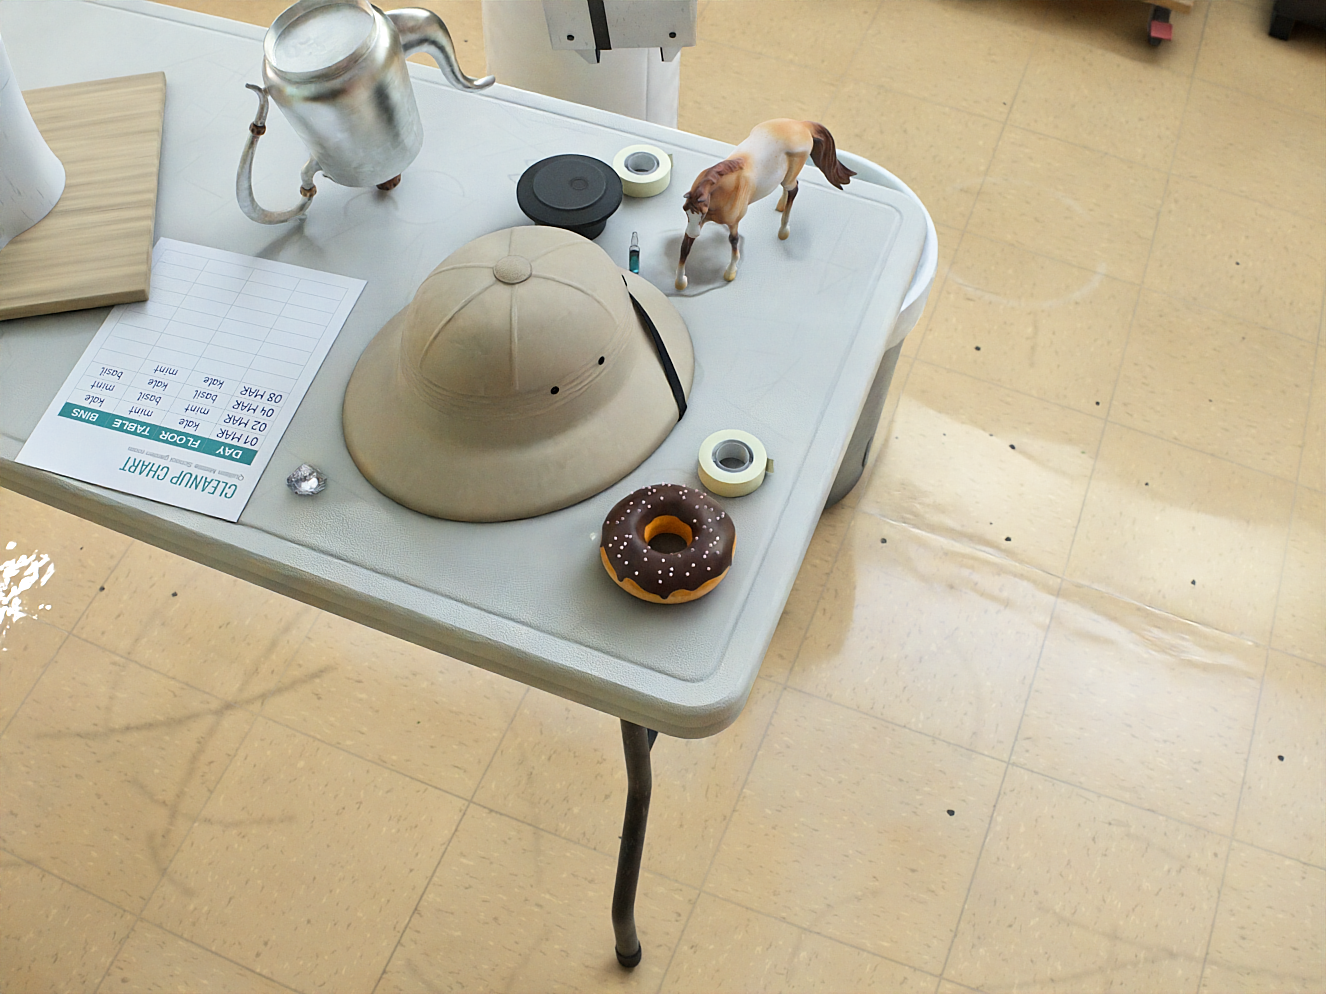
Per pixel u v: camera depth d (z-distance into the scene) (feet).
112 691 6.377
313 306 4.434
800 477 4.114
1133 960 5.784
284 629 6.593
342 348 4.346
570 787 6.191
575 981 5.703
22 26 5.259
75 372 4.266
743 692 3.744
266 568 3.919
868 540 6.956
